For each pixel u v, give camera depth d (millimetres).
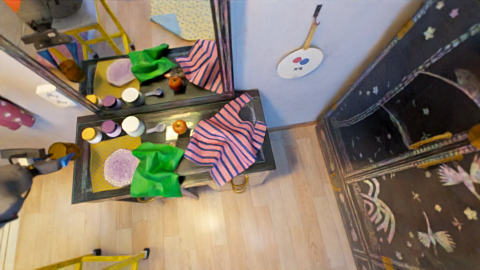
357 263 1383
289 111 1498
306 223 1578
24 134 1179
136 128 984
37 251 1522
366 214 1195
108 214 1599
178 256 1511
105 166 982
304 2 692
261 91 1176
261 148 1022
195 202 1625
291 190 1651
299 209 1608
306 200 1628
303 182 1670
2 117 881
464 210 670
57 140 1314
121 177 966
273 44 848
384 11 785
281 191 1649
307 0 687
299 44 874
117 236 1552
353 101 1144
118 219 1588
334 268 1487
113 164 984
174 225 1575
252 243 1537
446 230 740
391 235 1020
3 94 856
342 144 1327
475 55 576
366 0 726
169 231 1562
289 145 1764
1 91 838
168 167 973
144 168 943
